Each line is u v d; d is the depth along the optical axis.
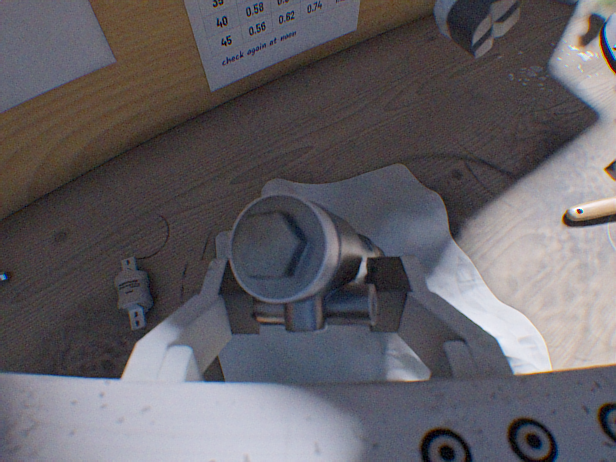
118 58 0.287
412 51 0.444
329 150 0.373
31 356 0.282
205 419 0.054
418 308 0.087
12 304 0.302
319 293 0.075
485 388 0.058
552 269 0.314
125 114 0.336
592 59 0.449
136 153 0.374
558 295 0.303
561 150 0.374
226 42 0.337
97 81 0.291
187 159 0.370
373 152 0.372
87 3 0.236
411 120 0.391
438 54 0.442
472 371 0.068
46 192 0.349
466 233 0.331
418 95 0.409
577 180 0.357
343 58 0.437
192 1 0.283
